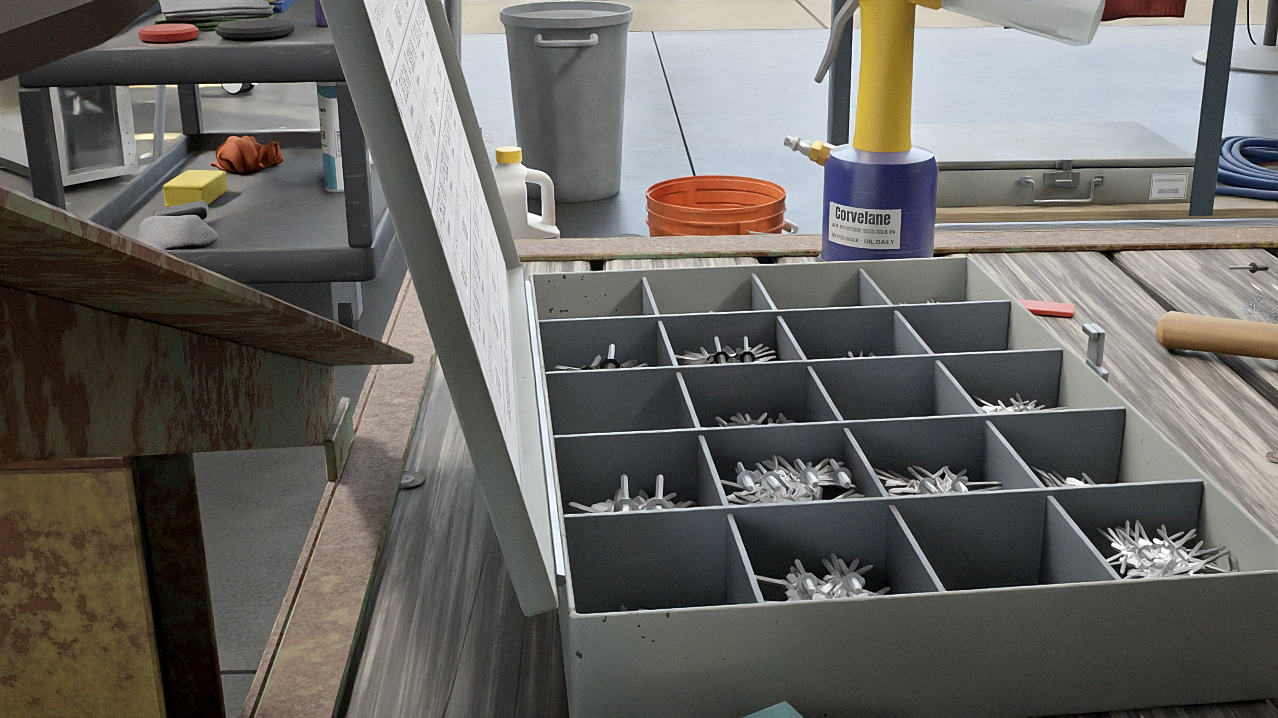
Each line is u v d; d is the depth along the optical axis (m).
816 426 0.767
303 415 0.776
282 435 0.723
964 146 2.580
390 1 0.699
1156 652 0.618
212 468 2.074
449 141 0.816
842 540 0.688
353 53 0.500
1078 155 2.509
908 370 0.860
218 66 2.341
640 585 0.685
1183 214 2.482
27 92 2.343
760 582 0.691
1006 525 0.695
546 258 1.253
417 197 0.519
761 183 2.631
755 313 0.935
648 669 0.594
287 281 2.466
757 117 4.333
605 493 0.767
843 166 1.113
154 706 0.536
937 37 5.766
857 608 0.595
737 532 0.660
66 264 0.346
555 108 3.339
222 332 0.579
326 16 0.496
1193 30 5.907
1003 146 2.578
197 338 0.572
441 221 0.649
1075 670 0.616
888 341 0.951
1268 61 5.031
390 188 0.517
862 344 0.950
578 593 0.683
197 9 2.754
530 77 3.337
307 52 2.338
